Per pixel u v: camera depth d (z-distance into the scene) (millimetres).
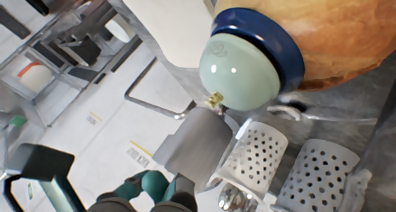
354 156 337
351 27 120
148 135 938
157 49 443
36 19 2329
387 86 208
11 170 108
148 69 1099
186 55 364
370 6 117
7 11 2165
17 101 1846
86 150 1148
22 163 108
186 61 377
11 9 2182
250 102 144
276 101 346
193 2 258
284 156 520
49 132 1629
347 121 267
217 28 153
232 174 403
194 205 149
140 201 727
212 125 373
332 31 123
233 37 136
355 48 127
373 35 122
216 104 151
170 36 357
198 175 356
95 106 1469
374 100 231
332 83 157
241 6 150
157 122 964
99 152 1065
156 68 1331
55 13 2434
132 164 872
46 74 1529
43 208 1016
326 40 126
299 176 345
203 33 298
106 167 954
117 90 1440
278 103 347
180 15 296
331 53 130
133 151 917
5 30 2178
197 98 551
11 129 2323
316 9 123
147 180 216
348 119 267
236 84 136
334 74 145
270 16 136
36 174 109
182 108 930
